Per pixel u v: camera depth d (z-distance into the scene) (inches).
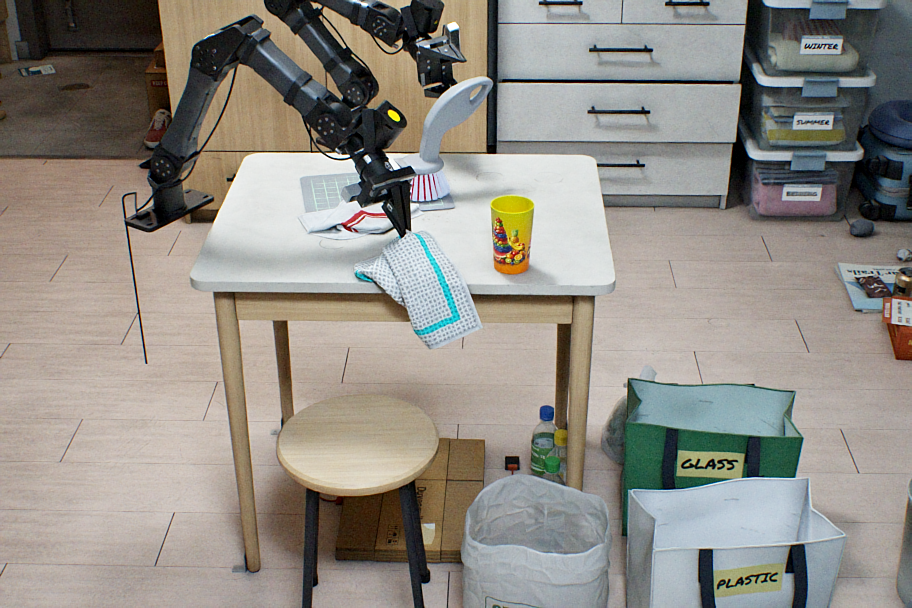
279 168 107.68
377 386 129.86
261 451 119.86
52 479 116.08
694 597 90.79
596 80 172.87
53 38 229.63
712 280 150.13
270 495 113.87
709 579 89.01
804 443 120.63
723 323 141.05
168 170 96.22
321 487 86.50
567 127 160.45
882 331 139.33
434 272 89.08
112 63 225.03
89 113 202.48
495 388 129.44
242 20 91.39
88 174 179.37
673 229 162.56
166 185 96.82
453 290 88.99
